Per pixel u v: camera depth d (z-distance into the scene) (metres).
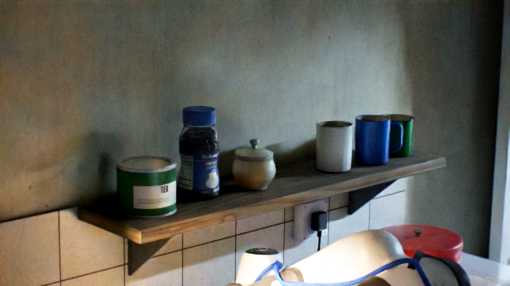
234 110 2.215
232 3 2.166
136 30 2.003
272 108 2.294
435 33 2.668
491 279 2.323
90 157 1.972
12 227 1.864
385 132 2.325
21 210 1.881
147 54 2.030
